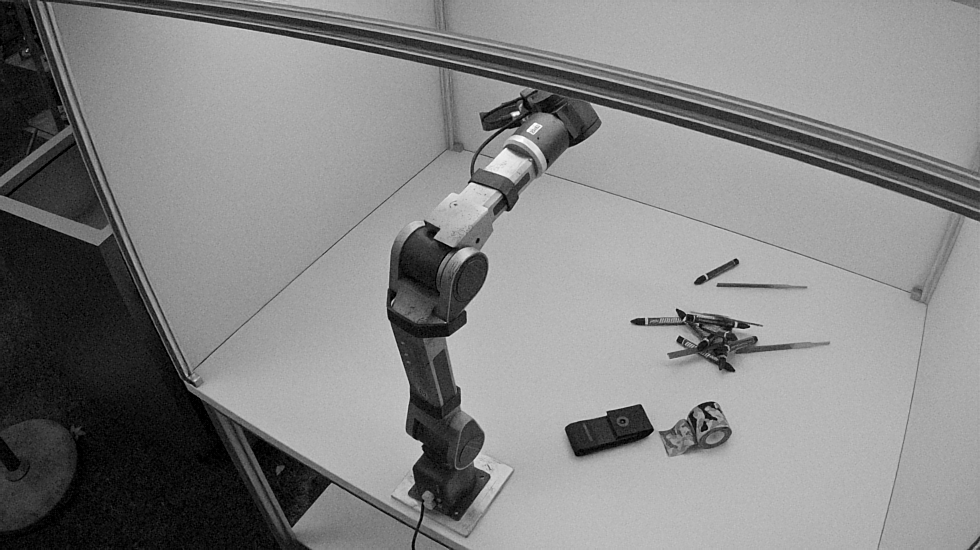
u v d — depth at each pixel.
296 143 1.291
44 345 2.455
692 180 1.459
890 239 1.282
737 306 1.313
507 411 1.155
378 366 1.235
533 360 1.235
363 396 1.186
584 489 1.040
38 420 2.127
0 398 2.253
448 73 1.620
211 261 1.199
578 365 1.222
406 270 0.791
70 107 0.843
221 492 2.005
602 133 1.509
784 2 1.132
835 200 1.304
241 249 1.255
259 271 1.316
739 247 1.441
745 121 0.392
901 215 1.240
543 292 1.361
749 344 1.224
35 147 3.658
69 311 1.785
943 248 1.205
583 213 1.541
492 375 1.213
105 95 0.905
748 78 1.257
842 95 1.174
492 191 0.792
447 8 1.518
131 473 2.036
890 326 1.255
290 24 0.544
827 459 1.050
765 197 1.388
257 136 1.199
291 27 0.545
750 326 1.274
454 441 0.912
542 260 1.430
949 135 1.098
